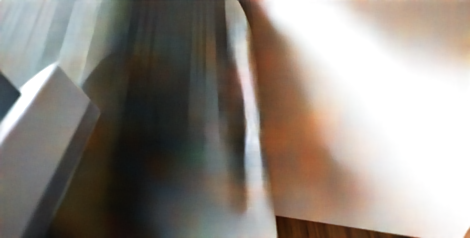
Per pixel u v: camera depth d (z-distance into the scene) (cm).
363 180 21.3
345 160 20.8
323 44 18.6
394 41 18.7
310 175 21.1
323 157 20.7
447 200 21.9
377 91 19.5
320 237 21.9
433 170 21.2
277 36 18.4
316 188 21.4
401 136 20.4
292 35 18.4
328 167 21.0
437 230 22.6
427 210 22.1
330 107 19.8
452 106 19.9
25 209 5.4
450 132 20.4
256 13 18.1
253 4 17.9
